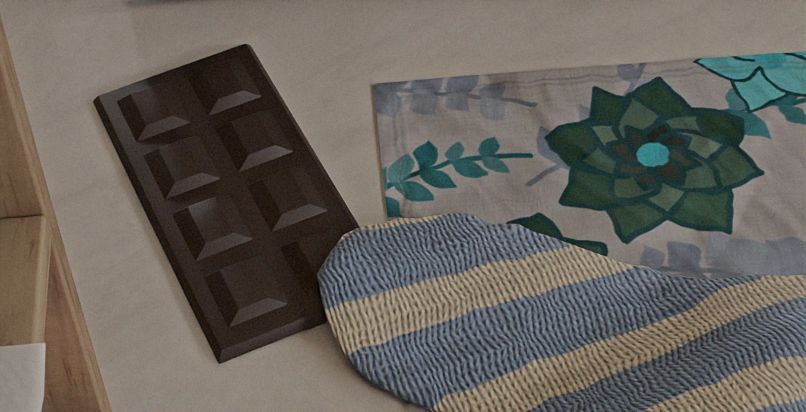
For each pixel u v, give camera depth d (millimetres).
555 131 559
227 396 488
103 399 379
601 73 578
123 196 543
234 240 521
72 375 366
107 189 545
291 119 560
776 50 588
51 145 560
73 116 569
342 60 586
